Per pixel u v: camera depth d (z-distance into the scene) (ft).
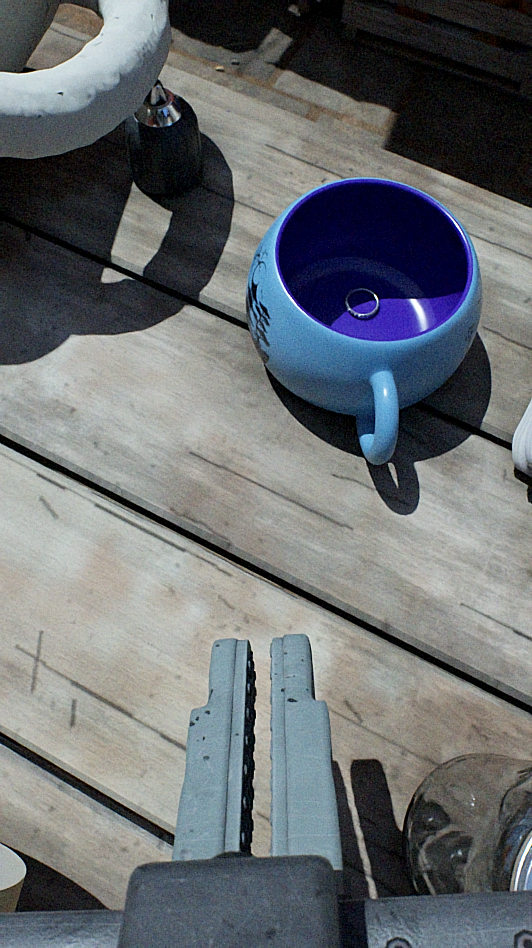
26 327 1.145
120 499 1.072
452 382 1.122
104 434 1.075
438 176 1.284
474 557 1.014
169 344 1.137
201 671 0.948
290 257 1.132
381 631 0.991
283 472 1.058
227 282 1.186
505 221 1.248
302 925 0.305
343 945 0.360
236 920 0.310
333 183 0.999
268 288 0.950
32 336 1.138
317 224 1.108
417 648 0.975
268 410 1.096
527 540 1.025
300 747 0.521
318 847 0.451
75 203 1.244
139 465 1.057
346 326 1.133
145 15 1.001
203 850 0.456
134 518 1.027
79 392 1.102
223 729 0.543
